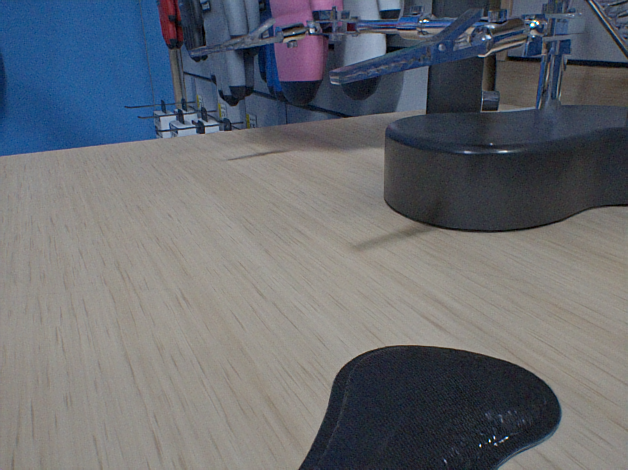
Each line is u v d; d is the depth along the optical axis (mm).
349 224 225
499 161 200
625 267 181
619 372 128
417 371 120
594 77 441
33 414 119
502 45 156
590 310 155
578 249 196
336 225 225
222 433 112
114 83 2128
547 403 116
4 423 116
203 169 316
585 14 437
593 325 148
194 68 1519
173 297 168
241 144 379
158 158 345
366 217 233
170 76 1788
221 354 139
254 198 262
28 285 179
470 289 169
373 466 96
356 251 199
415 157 216
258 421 115
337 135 401
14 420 117
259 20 782
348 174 299
